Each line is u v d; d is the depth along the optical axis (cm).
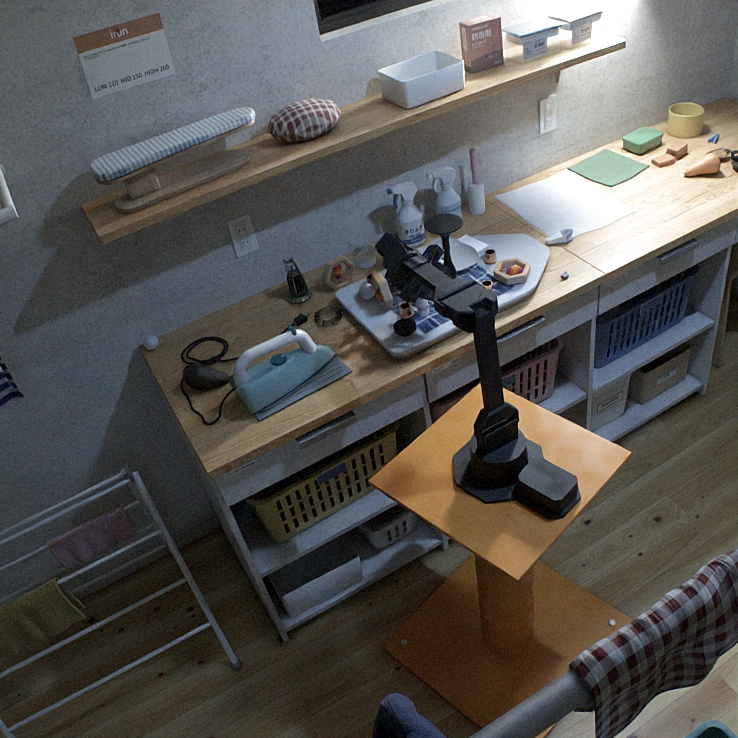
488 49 210.8
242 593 249.3
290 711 216.1
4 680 235.5
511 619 203.2
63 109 172.4
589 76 246.8
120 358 215.9
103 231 173.6
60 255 190.9
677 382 282.3
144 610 249.3
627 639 65.8
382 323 201.9
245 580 253.0
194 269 212.9
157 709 221.8
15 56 160.9
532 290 204.9
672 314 266.9
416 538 248.9
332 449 195.1
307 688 220.8
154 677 230.0
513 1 217.1
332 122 192.1
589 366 236.1
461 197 247.5
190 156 194.6
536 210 239.8
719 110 277.1
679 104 266.7
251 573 212.6
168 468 246.3
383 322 202.1
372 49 203.7
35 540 234.3
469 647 222.0
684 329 260.8
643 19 245.0
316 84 201.3
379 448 236.6
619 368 251.1
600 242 221.5
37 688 231.9
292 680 223.4
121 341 213.2
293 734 210.7
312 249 229.4
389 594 241.2
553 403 243.6
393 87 199.9
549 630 222.1
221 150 198.0
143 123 183.8
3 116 166.4
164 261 206.9
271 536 215.9
